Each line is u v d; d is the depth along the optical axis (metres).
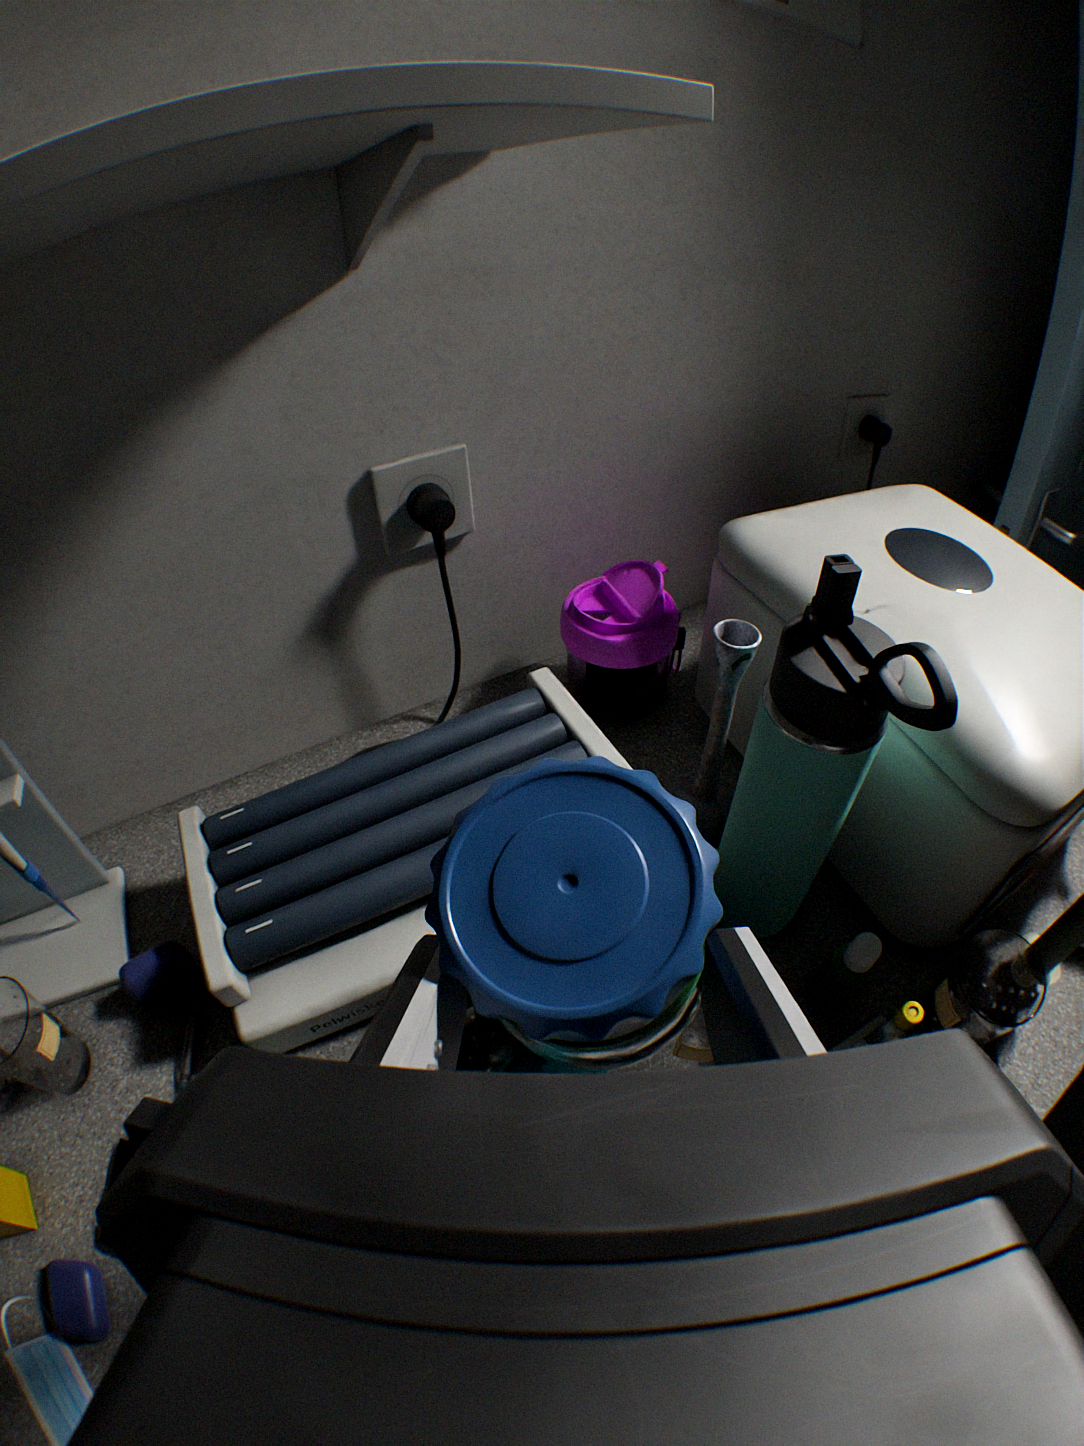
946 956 0.436
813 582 0.447
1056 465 0.621
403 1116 0.057
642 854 0.112
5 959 0.426
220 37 0.226
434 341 0.449
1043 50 0.406
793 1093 0.057
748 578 0.487
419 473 0.506
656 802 0.117
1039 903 0.456
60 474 0.363
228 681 0.543
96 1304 0.231
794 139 0.438
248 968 0.385
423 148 0.216
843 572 0.299
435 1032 0.102
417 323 0.433
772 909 0.432
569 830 0.117
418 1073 0.064
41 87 0.187
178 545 0.447
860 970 0.373
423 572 0.578
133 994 0.401
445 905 0.112
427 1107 0.059
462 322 0.448
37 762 0.479
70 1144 0.329
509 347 0.479
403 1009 0.096
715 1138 0.053
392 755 0.495
